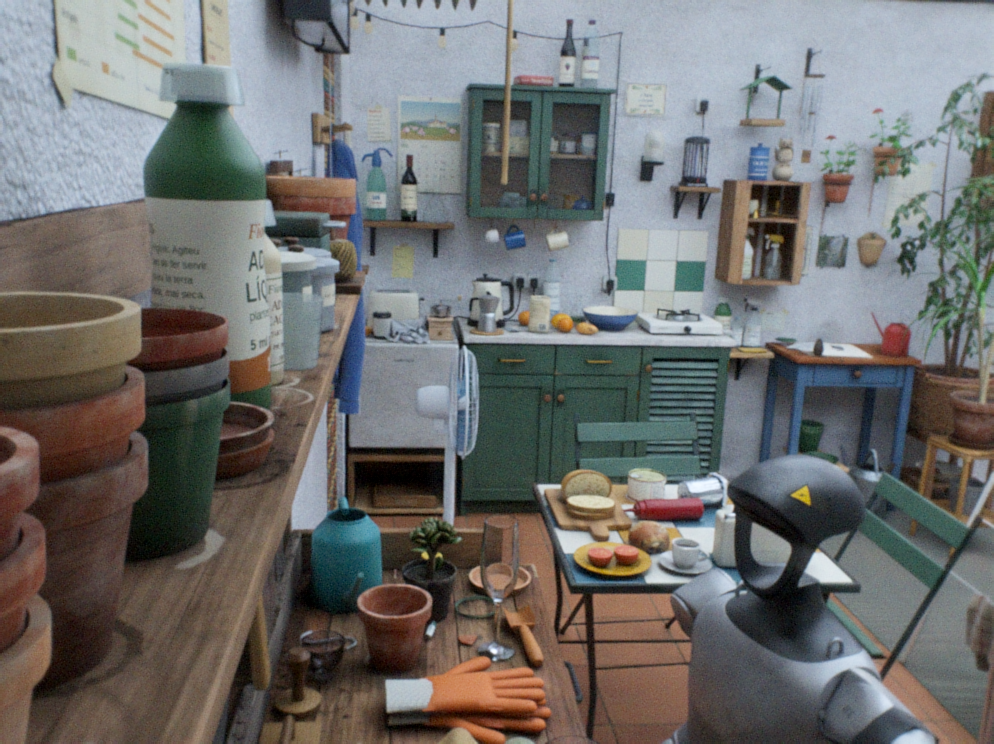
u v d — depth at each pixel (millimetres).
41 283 605
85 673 364
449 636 1504
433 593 1520
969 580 3875
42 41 686
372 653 1388
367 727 1261
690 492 2507
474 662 1351
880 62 4498
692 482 2531
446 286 4556
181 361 444
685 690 2992
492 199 4470
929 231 4272
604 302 4645
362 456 4221
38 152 677
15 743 266
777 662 1000
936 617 3543
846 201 4638
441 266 4532
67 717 337
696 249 4615
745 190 4358
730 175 4556
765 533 2158
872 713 905
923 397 4504
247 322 677
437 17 4271
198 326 507
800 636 1008
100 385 339
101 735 327
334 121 3799
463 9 4273
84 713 339
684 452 4509
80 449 328
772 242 4640
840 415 4898
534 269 4576
